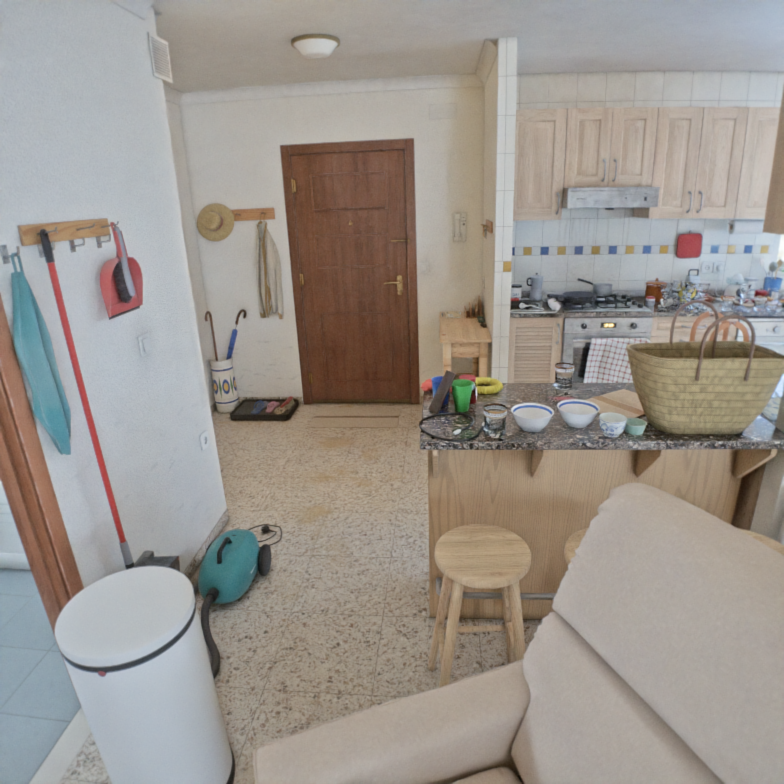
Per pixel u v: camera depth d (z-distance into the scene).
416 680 1.941
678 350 1.799
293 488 3.311
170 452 2.359
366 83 3.752
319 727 1.104
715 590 0.887
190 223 4.142
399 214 4.082
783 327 3.542
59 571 1.634
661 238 3.983
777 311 3.508
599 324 3.637
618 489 1.187
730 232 3.743
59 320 1.649
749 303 3.701
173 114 3.834
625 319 3.610
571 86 3.682
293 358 4.554
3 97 1.394
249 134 3.965
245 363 4.605
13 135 1.438
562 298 4.098
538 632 1.226
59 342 1.650
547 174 3.599
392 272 4.238
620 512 1.134
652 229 3.967
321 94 3.829
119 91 1.941
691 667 0.861
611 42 2.912
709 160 3.480
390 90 3.786
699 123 3.404
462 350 3.499
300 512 3.051
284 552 2.701
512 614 1.579
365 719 1.115
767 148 3.417
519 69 3.551
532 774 1.078
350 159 3.972
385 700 1.864
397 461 3.607
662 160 3.503
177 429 2.426
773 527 1.763
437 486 2.024
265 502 3.164
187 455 2.521
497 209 3.125
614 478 1.955
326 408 4.562
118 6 1.908
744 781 0.746
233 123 3.946
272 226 4.189
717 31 2.670
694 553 0.956
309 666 2.017
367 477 3.413
